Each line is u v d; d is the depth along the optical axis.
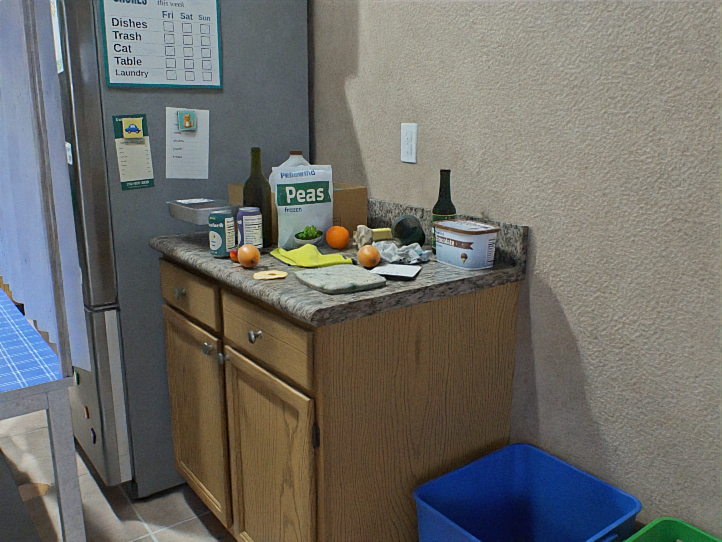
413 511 1.560
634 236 1.373
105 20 1.793
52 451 1.284
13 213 1.662
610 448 1.494
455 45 1.709
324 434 1.341
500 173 1.647
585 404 1.534
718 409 1.278
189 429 1.973
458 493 1.532
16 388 1.192
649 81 1.299
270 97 2.153
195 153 2.031
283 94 2.180
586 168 1.444
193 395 1.901
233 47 2.041
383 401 1.428
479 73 1.656
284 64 2.161
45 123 1.138
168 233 2.028
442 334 1.503
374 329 1.372
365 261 1.557
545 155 1.528
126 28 1.831
